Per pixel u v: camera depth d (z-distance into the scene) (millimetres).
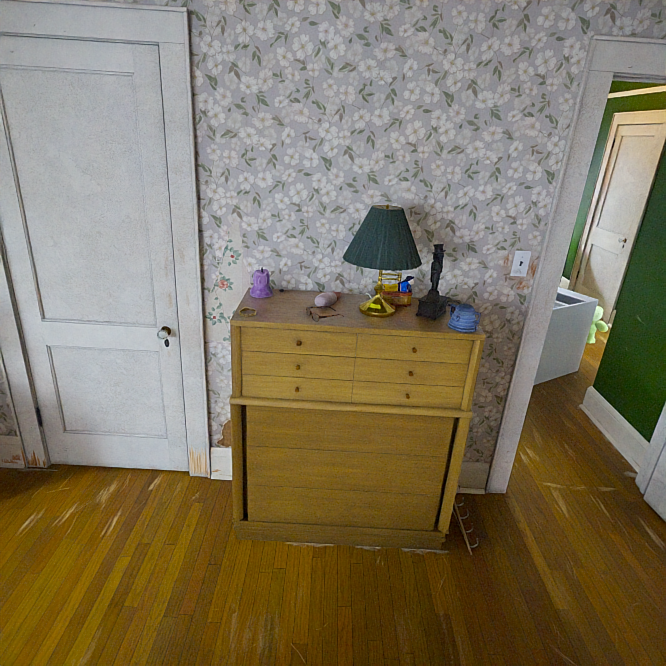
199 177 2008
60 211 2083
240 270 2164
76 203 2068
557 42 1799
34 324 2284
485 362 2331
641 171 4869
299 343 1808
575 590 2076
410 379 1887
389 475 2057
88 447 2563
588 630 1907
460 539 2303
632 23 1772
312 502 2122
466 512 2472
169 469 2614
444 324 1872
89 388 2432
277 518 2161
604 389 3312
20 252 2146
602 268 5461
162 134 1944
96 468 2615
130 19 1771
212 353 2331
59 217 2093
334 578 2060
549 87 1858
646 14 1760
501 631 1882
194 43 1816
